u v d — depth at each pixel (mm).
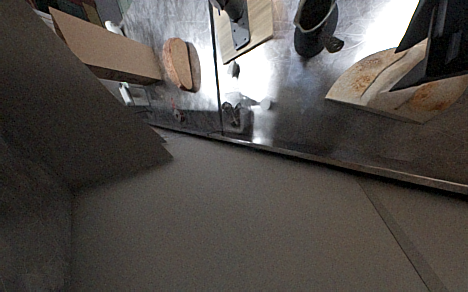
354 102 214
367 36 225
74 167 171
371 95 196
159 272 96
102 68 521
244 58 375
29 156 124
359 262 108
